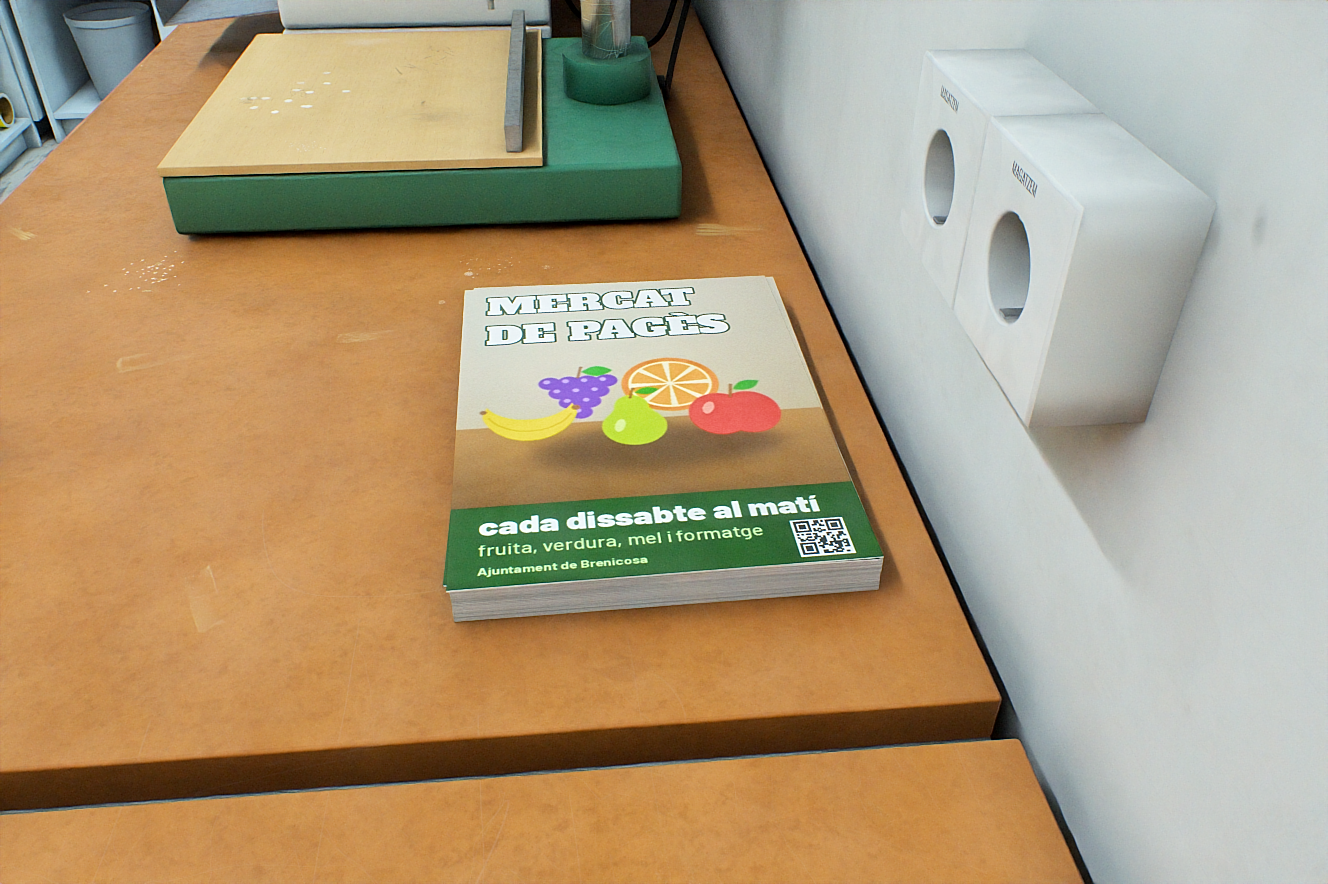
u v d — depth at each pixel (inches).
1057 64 16.93
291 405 26.12
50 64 134.19
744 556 20.46
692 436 23.62
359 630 20.09
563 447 23.25
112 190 36.56
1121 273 13.41
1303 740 11.88
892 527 22.61
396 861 16.23
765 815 16.93
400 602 20.69
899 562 21.73
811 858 16.33
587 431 23.74
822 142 32.53
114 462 24.22
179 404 26.12
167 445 24.75
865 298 28.65
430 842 16.50
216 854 16.30
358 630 20.09
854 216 29.33
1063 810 18.08
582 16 37.01
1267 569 12.35
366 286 31.11
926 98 17.98
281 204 32.84
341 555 21.76
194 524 22.51
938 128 17.52
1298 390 11.67
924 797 17.23
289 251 32.91
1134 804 15.68
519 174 33.01
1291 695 12.04
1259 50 12.03
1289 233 11.69
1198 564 13.74
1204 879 13.96
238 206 32.75
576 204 33.77
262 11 46.04
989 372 20.34
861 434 25.33
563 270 32.03
